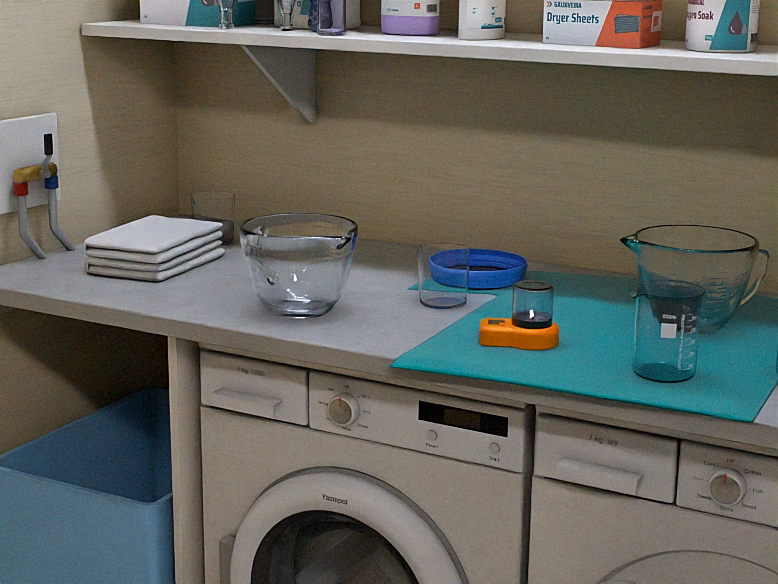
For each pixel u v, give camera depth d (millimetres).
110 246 2385
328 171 2746
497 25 2304
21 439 2610
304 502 2166
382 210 2705
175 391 2256
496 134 2547
